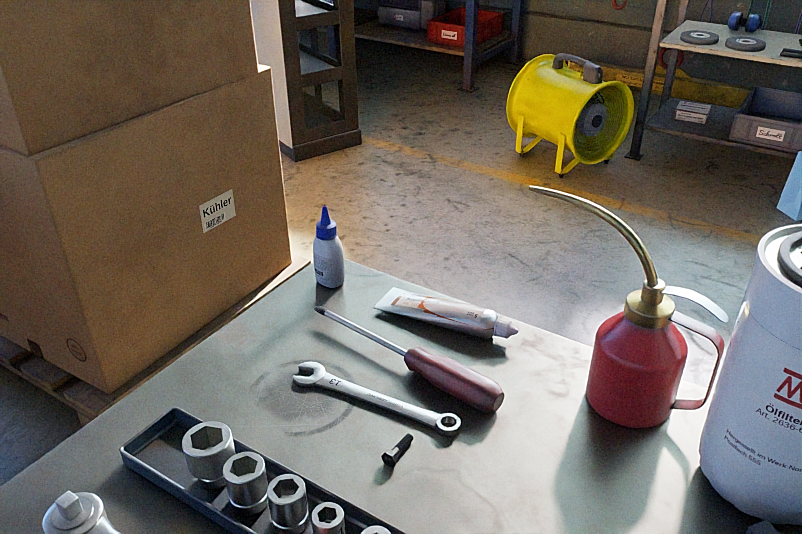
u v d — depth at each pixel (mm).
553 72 3021
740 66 3814
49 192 1431
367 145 3347
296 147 3162
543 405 648
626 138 3397
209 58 1690
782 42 2900
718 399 534
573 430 621
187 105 1671
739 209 2796
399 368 691
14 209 1528
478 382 633
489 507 554
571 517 546
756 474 512
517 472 583
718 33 3020
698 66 3930
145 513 551
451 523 542
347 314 766
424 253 2536
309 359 704
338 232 2665
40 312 1711
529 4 4289
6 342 1900
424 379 678
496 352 711
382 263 2483
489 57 4076
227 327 748
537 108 3012
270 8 2898
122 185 1579
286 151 3237
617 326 604
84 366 1725
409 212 2793
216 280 1937
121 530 538
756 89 3175
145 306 1742
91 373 1721
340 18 3006
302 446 608
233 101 1796
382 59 4482
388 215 2774
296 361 701
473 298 2303
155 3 1524
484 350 713
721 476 540
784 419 478
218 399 657
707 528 537
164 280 1771
